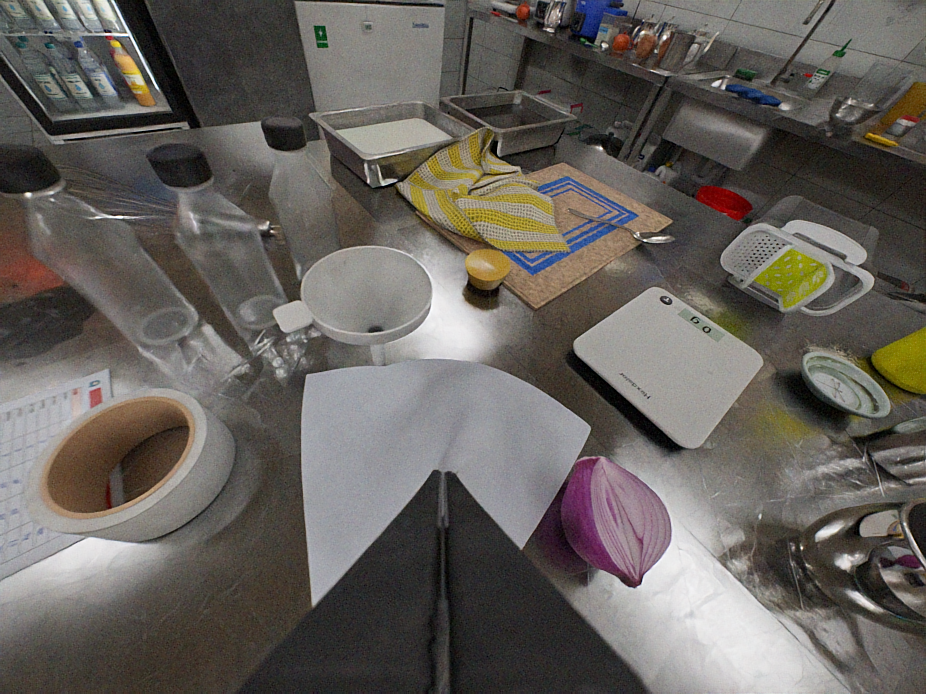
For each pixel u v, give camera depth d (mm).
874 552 228
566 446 293
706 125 1578
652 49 1661
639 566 208
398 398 304
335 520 237
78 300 332
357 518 237
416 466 238
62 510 185
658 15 1964
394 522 94
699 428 337
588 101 2483
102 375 285
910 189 1541
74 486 210
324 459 264
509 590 63
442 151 613
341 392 298
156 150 218
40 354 292
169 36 1536
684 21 1889
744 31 1728
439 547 93
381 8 2039
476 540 83
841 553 245
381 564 72
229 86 1780
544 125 723
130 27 1531
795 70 1566
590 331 406
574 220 596
